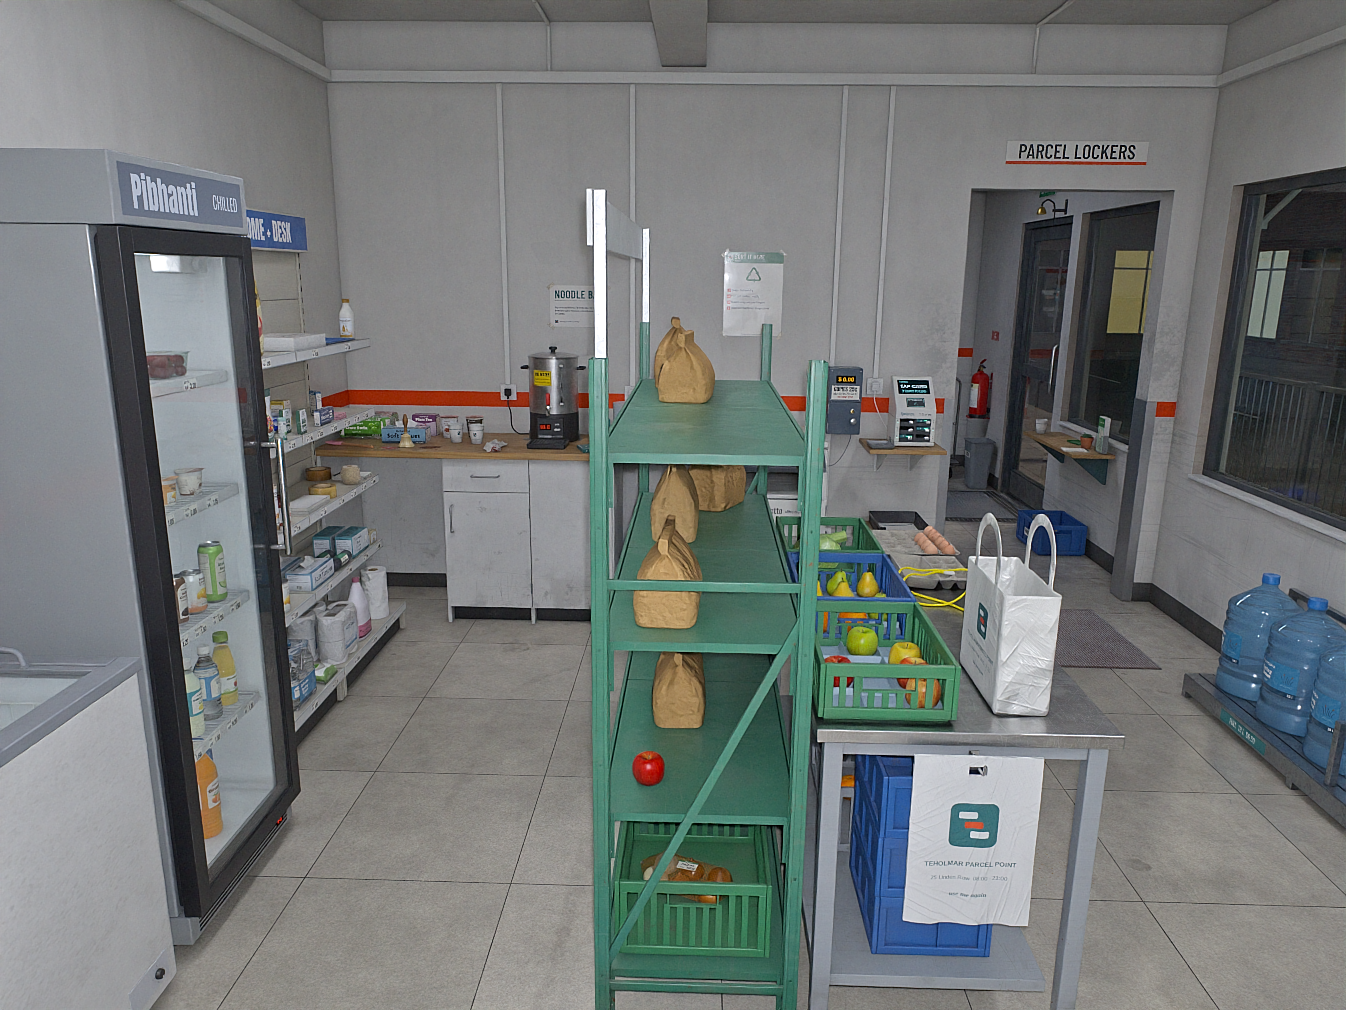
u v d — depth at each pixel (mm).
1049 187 4667
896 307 4825
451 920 2548
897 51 4542
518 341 4922
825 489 4462
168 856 2338
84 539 2148
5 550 2160
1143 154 4614
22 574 2172
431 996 2279
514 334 4914
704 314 4861
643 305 3177
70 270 2006
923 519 5082
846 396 4808
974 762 1903
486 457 4476
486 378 4973
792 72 4578
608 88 4619
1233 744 3570
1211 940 2505
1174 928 2550
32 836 1777
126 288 2017
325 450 4491
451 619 4728
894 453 4658
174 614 2225
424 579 5247
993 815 1927
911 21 4474
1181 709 3858
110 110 2968
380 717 3707
